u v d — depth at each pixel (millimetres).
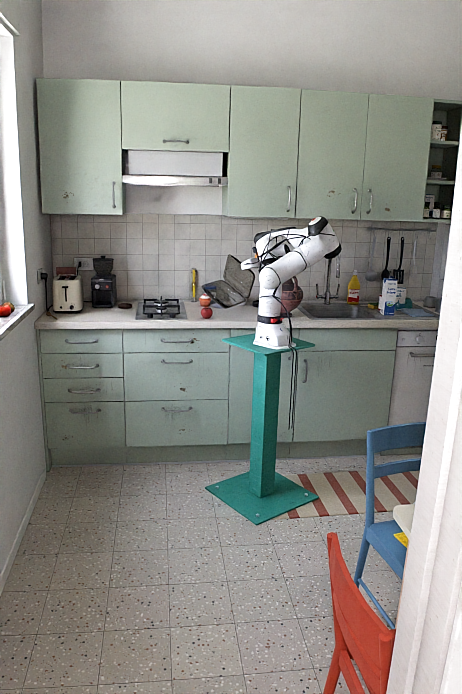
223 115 3079
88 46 3190
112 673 1883
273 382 2871
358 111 3161
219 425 3308
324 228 2687
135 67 3253
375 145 3225
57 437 3204
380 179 3282
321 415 3374
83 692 1802
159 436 3280
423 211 3397
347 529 2772
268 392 2865
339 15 3310
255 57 3320
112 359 3121
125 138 3048
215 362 3200
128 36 3202
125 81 2969
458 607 646
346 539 2690
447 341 636
